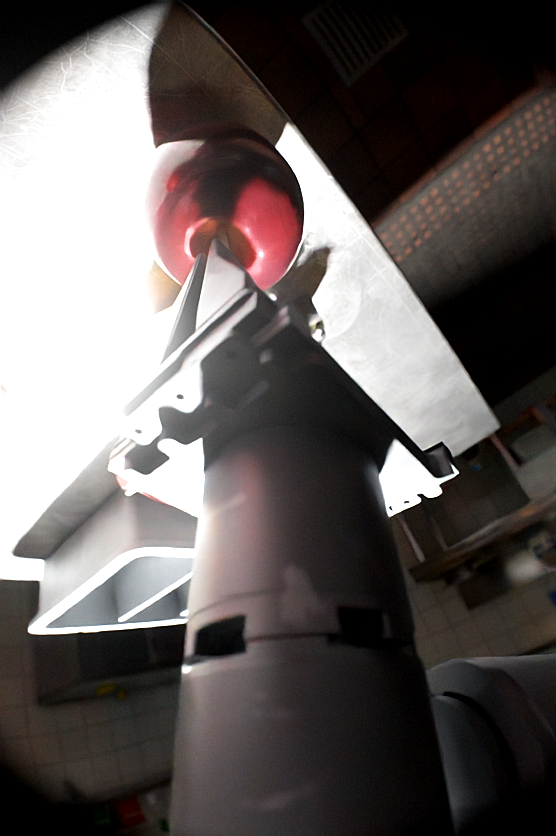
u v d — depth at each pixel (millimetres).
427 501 2659
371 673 67
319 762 56
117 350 311
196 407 108
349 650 69
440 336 441
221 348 94
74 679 1600
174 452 113
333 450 103
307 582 77
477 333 2043
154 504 459
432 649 2377
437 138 1123
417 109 1032
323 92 934
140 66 171
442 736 86
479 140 1162
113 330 295
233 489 97
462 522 2484
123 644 2057
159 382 115
